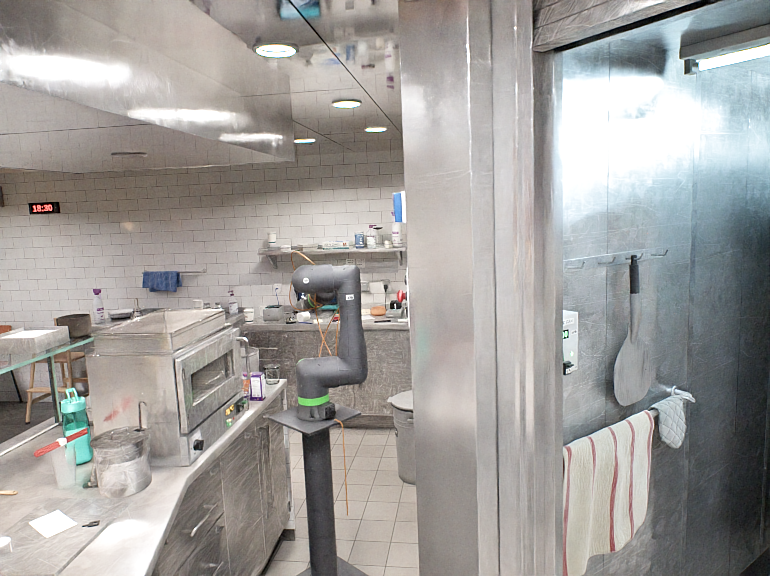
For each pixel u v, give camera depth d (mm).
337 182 4762
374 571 2697
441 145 1281
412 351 1470
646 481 1671
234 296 5047
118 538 1497
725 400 2117
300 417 2307
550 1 1100
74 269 5242
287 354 4415
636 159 1629
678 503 1969
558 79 1240
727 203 1986
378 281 4833
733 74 1929
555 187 1267
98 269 5206
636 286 1608
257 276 4988
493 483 1343
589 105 1479
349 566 2722
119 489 1709
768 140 2138
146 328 1982
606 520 1566
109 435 1780
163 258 5095
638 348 1666
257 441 2513
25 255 5296
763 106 2087
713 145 1890
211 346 2082
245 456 2373
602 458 1527
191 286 5094
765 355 2301
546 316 1276
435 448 1433
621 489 1579
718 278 1996
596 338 1591
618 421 1696
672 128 1729
